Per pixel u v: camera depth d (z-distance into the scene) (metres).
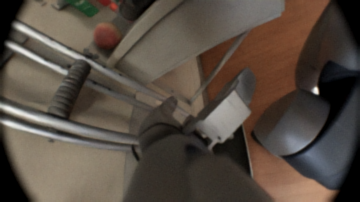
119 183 0.205
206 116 0.076
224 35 0.227
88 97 0.220
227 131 0.076
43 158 0.107
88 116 0.208
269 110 0.142
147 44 0.245
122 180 0.215
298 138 0.070
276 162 0.467
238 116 0.076
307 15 0.569
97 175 0.176
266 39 0.795
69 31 0.201
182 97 0.595
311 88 0.216
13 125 0.069
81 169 0.155
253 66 0.800
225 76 0.940
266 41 0.790
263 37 0.821
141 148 0.075
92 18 0.269
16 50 0.083
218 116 0.075
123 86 0.319
